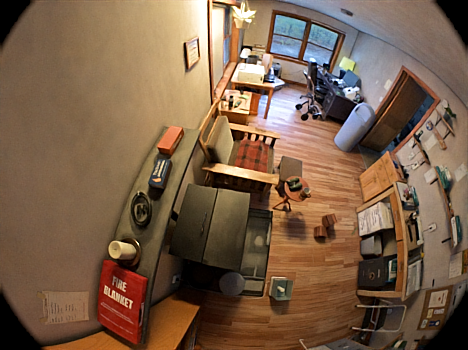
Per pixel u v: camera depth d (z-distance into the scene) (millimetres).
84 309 177
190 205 1029
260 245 1660
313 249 1626
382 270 951
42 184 155
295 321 1104
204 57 1047
